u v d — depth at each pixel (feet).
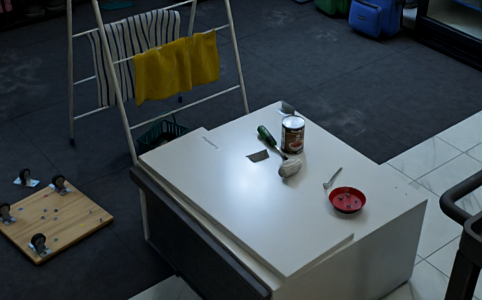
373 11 11.609
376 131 9.711
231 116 10.015
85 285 7.350
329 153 7.310
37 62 11.310
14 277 7.442
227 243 6.199
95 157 9.201
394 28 11.846
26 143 9.458
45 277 7.443
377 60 11.395
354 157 7.253
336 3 12.618
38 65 11.228
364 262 6.529
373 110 10.154
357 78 10.910
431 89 10.642
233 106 10.234
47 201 8.356
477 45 10.882
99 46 8.289
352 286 6.613
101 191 8.624
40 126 9.795
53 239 7.819
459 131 9.716
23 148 9.363
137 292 7.272
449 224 8.143
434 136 9.615
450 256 7.713
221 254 6.132
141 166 7.119
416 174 8.918
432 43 11.645
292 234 6.173
